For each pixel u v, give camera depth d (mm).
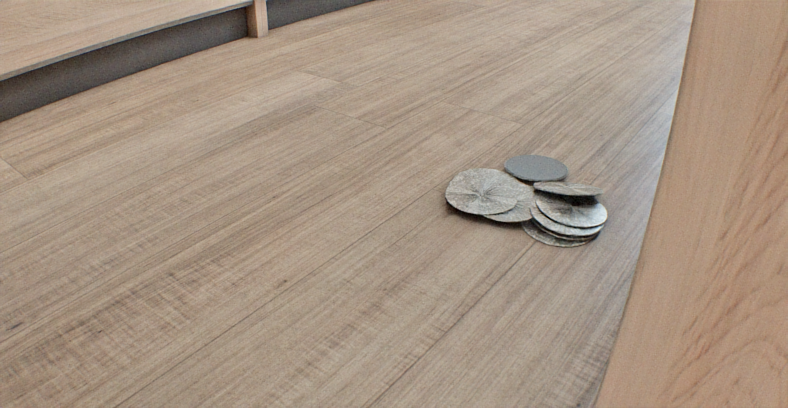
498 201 822
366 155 980
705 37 244
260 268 721
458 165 948
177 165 957
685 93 261
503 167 943
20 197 873
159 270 716
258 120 1110
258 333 624
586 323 632
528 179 892
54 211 836
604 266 719
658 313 319
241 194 874
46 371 564
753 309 280
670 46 1590
